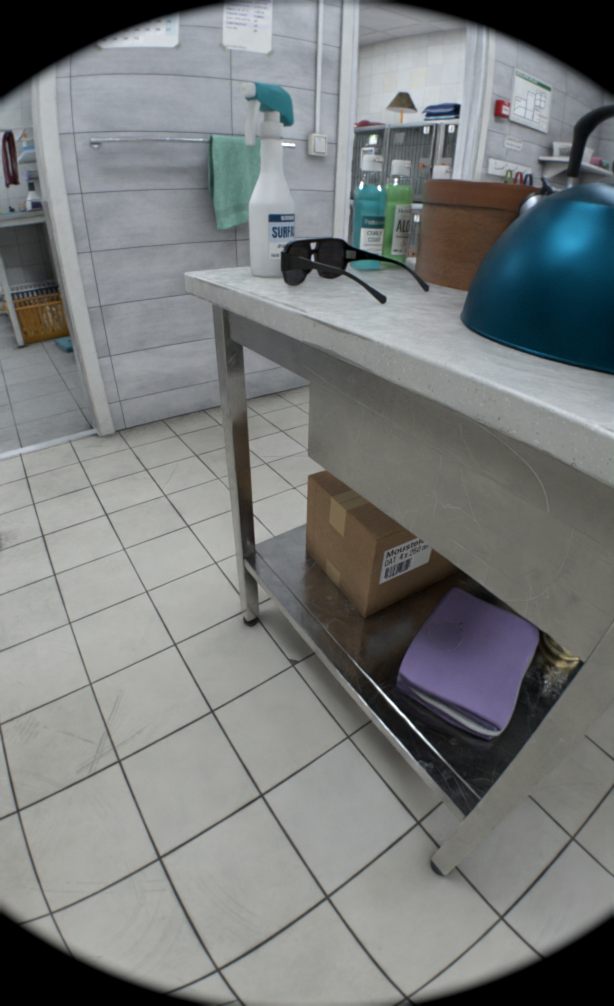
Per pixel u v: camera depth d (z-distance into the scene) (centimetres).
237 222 167.9
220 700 94.0
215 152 148.9
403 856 70.4
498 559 42.0
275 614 113.6
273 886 66.3
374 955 58.0
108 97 127.6
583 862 67.6
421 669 70.2
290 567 93.7
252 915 62.6
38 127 121.1
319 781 80.9
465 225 54.1
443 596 82.4
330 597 87.2
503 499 39.3
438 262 59.4
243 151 153.7
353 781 81.0
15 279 380.3
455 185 52.5
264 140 52.4
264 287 55.0
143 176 148.4
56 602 114.0
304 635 80.9
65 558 127.7
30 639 104.0
